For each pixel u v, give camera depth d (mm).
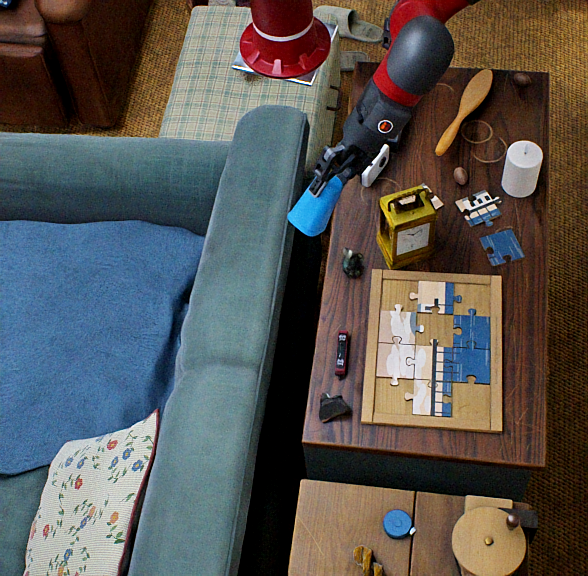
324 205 1769
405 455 1860
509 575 1773
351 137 1685
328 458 1954
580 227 3085
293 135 2245
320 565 1833
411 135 2231
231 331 1987
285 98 2871
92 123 3316
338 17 3506
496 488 1967
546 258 2047
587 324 2912
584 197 3141
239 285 2038
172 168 2513
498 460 1832
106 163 2543
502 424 1867
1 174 2589
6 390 2407
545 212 2104
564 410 2779
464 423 1861
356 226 2114
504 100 2267
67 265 2574
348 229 2112
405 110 1628
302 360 2576
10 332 2499
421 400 1891
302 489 1909
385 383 1920
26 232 2646
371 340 1962
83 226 2646
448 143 2162
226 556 1771
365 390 1907
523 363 1929
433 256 2060
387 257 2046
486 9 3582
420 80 1600
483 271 2039
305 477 2723
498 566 1771
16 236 2643
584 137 3262
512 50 3474
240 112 2859
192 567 1748
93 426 2353
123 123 3408
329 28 2398
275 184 2169
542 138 2205
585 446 2722
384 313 1991
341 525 1869
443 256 2063
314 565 1834
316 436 1877
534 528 1819
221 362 1971
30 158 2578
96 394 2384
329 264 2070
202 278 2100
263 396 1954
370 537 1854
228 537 1787
